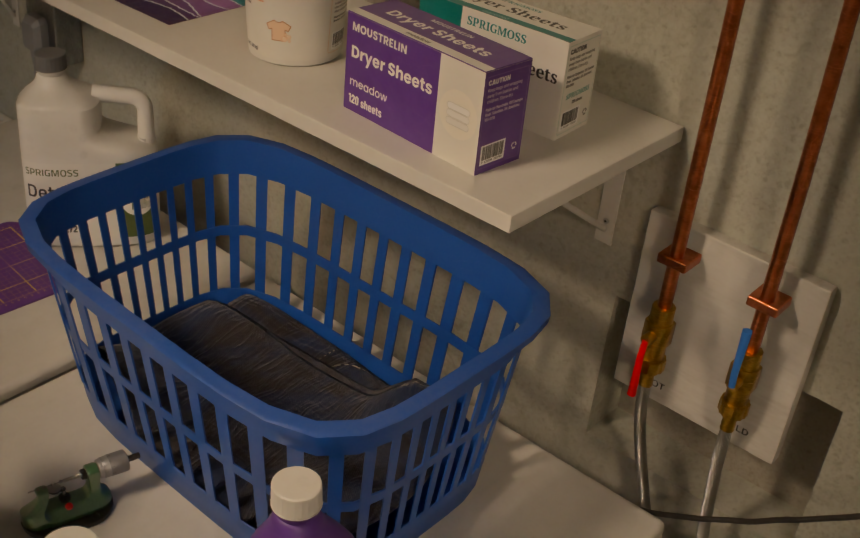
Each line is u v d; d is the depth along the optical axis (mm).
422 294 1258
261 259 1413
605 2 1145
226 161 1354
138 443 1182
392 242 1519
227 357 1314
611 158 1054
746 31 1052
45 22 1814
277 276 1736
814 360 1142
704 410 1242
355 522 1098
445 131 999
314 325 1398
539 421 1460
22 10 1974
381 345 1624
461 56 961
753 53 1056
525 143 1062
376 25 1016
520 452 1298
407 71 1008
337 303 1657
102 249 1574
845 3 923
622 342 1285
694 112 1126
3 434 1224
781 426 1179
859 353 1103
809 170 1009
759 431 1201
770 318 1137
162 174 1302
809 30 1008
